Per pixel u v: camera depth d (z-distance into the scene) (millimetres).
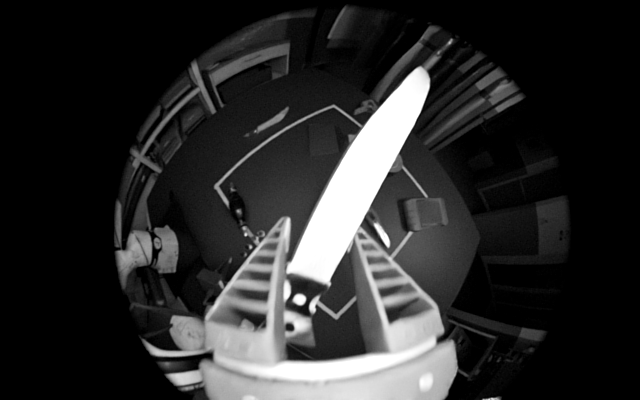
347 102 518
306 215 441
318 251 82
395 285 64
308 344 81
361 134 69
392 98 58
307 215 442
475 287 1670
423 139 867
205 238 351
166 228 258
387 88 680
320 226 78
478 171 1874
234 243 380
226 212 379
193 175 339
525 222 685
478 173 1853
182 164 316
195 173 342
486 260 1633
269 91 432
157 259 174
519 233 825
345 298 448
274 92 438
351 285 456
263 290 51
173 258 261
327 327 425
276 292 52
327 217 78
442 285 552
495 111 374
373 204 495
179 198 316
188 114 358
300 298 87
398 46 303
